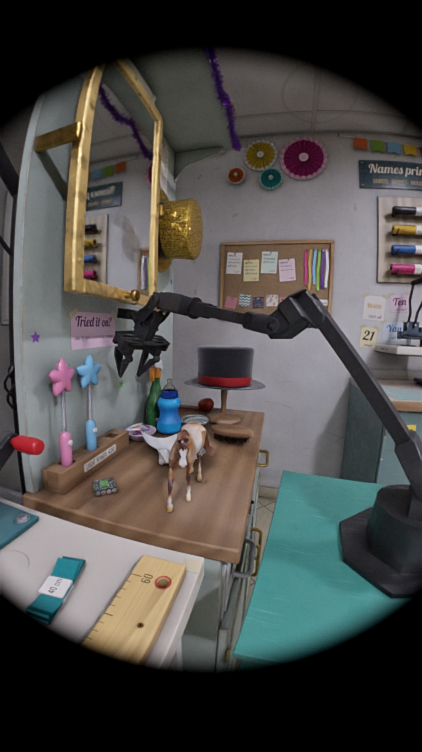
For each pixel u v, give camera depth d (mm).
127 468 615
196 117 845
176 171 1059
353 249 1624
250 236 1770
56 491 495
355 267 1631
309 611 273
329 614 266
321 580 319
